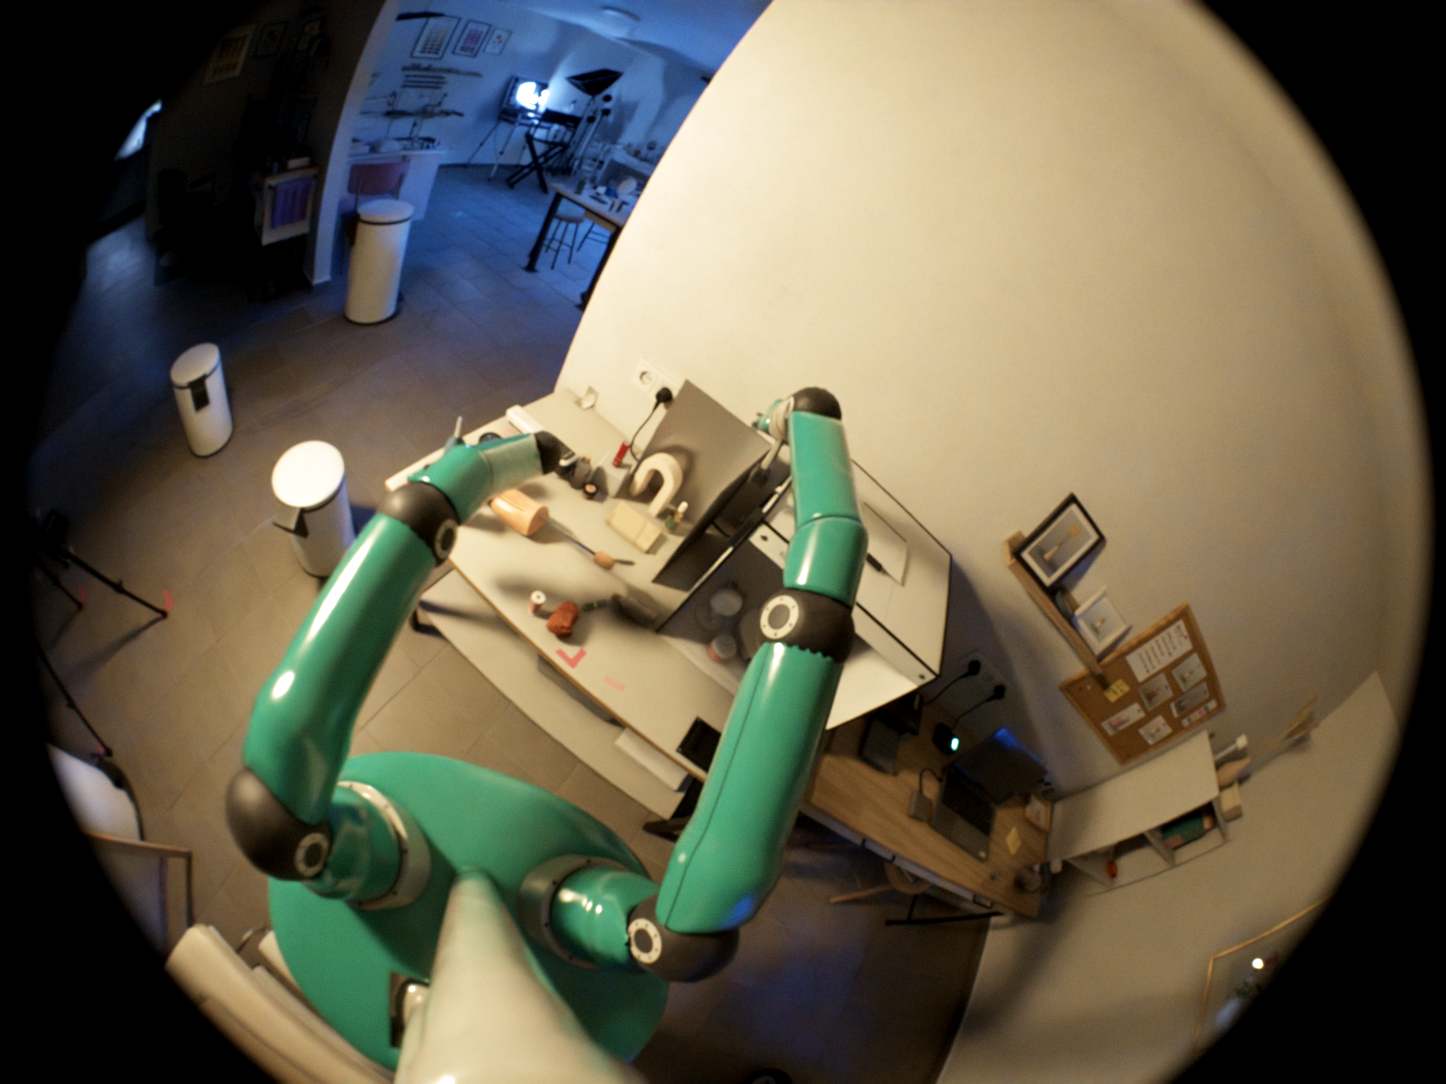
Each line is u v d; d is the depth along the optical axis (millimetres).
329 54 705
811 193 756
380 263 1647
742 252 887
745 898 293
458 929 122
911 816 963
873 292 824
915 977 1236
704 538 1189
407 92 2358
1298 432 393
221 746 627
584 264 3567
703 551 1160
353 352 1741
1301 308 261
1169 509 706
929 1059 876
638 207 909
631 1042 291
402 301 2138
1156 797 860
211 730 624
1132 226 478
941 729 1189
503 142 4212
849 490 456
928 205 674
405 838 319
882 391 929
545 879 381
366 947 224
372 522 341
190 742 537
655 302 1035
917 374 875
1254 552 584
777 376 1015
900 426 951
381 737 1033
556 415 1175
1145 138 340
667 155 809
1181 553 725
